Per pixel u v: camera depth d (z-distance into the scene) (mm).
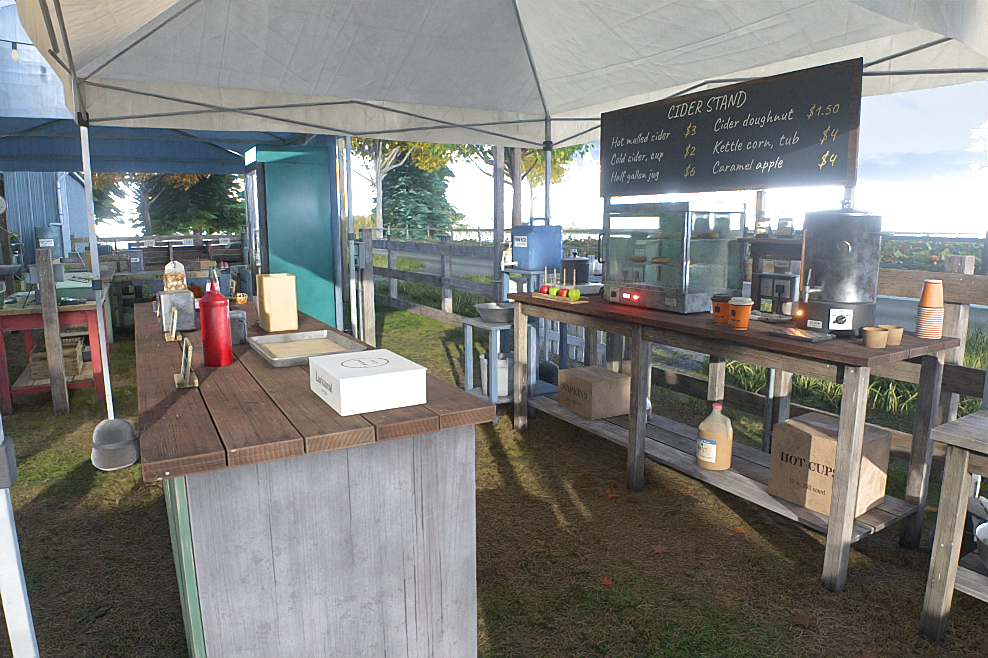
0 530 762
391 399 1330
